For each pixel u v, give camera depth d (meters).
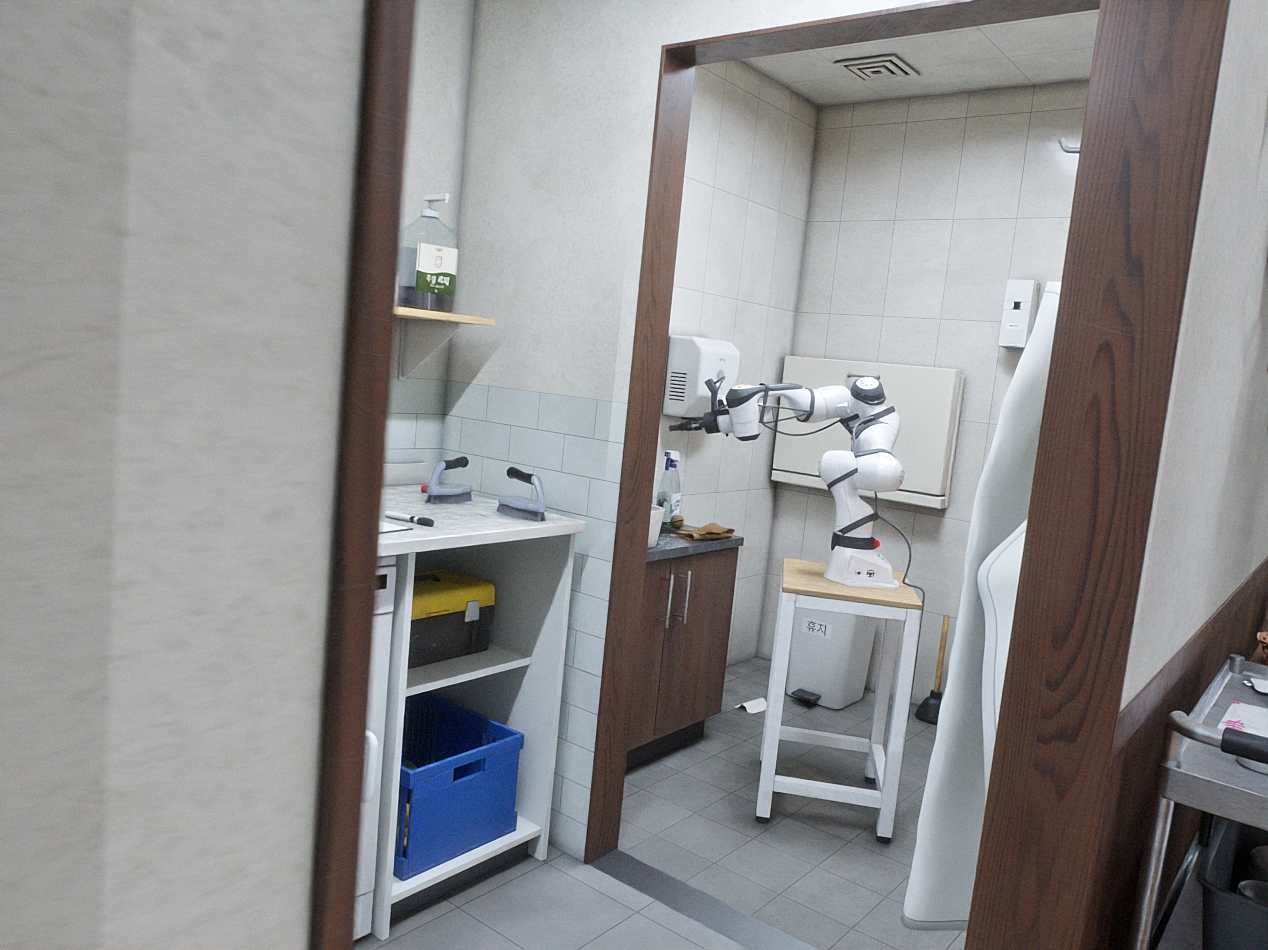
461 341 2.710
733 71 3.638
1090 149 1.069
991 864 1.161
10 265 0.166
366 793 1.889
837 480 2.840
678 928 2.220
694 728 3.359
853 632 3.769
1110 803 1.154
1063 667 1.103
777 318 4.156
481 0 2.621
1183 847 1.936
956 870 1.477
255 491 0.208
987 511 1.409
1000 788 1.152
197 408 0.195
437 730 2.595
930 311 3.895
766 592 4.415
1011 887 1.147
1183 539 1.294
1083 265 1.078
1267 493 2.252
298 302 0.210
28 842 0.182
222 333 0.197
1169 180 1.021
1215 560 1.621
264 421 0.208
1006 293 3.613
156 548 0.193
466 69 2.650
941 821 1.461
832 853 2.646
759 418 3.075
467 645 2.420
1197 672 1.671
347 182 0.215
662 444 3.628
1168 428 1.080
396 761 2.026
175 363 0.191
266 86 0.197
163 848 0.203
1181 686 1.525
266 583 0.214
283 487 0.214
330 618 0.227
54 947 0.188
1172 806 1.163
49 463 0.175
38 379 0.172
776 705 2.742
